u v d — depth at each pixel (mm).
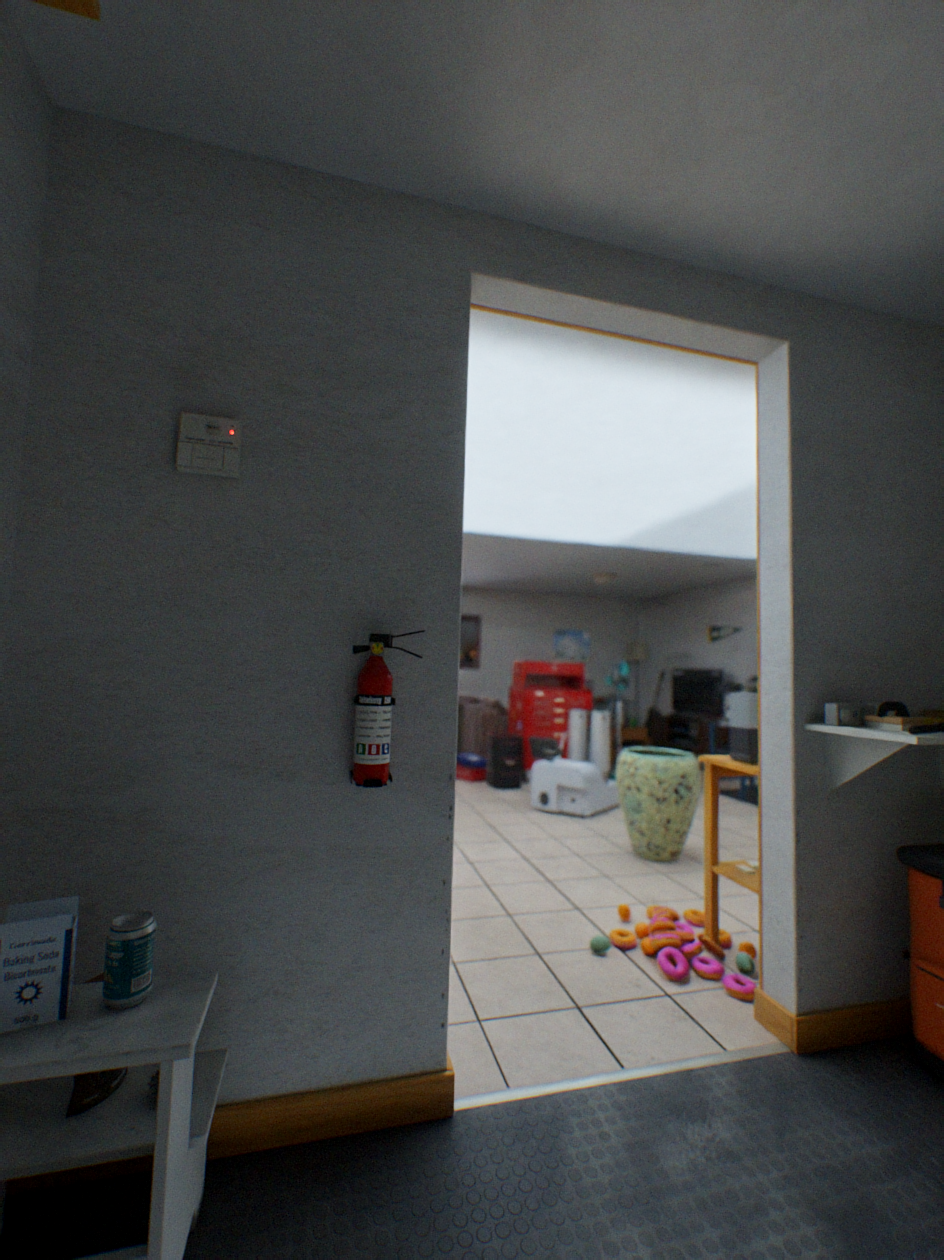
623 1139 1199
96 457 1157
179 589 1182
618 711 5234
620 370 1860
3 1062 701
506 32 1018
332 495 1277
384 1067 1230
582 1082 1358
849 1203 1068
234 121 1201
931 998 1399
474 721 5644
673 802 2892
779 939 1577
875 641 1663
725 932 2106
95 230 1182
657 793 2902
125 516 1164
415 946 1263
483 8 982
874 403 1720
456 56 1060
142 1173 1084
